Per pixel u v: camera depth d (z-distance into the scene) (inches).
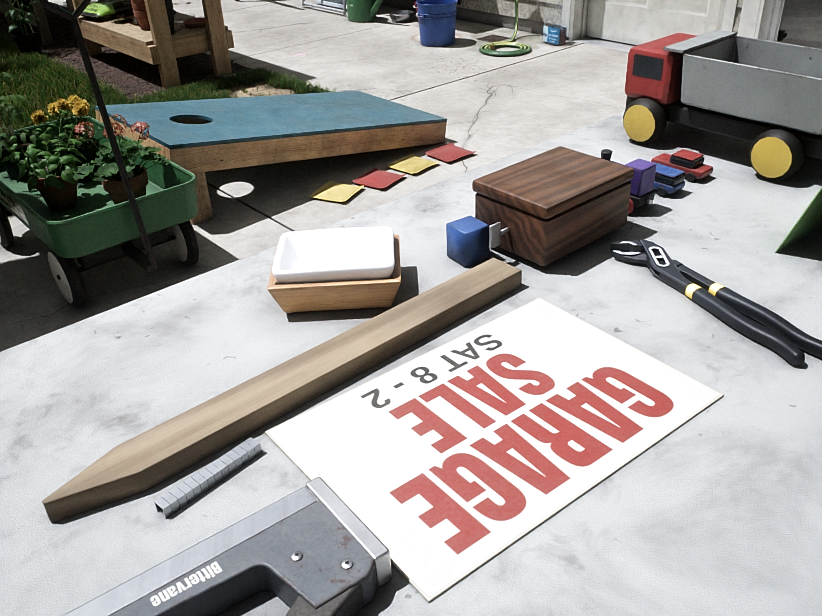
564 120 135.37
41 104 147.59
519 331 27.44
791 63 39.92
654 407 23.63
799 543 19.14
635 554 19.06
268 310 29.48
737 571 18.51
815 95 34.89
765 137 37.00
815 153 36.59
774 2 149.43
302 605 17.05
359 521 18.91
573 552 19.18
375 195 110.93
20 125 138.83
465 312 28.44
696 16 162.79
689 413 23.33
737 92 37.62
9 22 211.62
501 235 32.00
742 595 17.94
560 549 19.28
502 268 30.01
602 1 178.42
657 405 23.70
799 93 35.39
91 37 173.99
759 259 31.34
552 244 30.58
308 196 111.56
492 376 25.27
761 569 18.53
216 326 28.66
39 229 82.13
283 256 29.34
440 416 23.66
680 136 43.66
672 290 29.56
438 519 20.15
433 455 22.21
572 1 179.26
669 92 40.70
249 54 184.88
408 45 186.28
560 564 18.89
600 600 17.97
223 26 160.59
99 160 87.14
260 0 244.19
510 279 29.59
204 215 105.37
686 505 20.34
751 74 36.71
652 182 34.91
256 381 24.44
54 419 24.41
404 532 19.83
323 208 107.82
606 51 174.22
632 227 34.23
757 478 21.06
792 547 19.05
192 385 25.64
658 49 40.54
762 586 18.13
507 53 173.21
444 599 18.17
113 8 172.63
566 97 146.53
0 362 27.22
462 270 31.53
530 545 19.42
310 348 27.20
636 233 33.72
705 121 40.24
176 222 86.18
